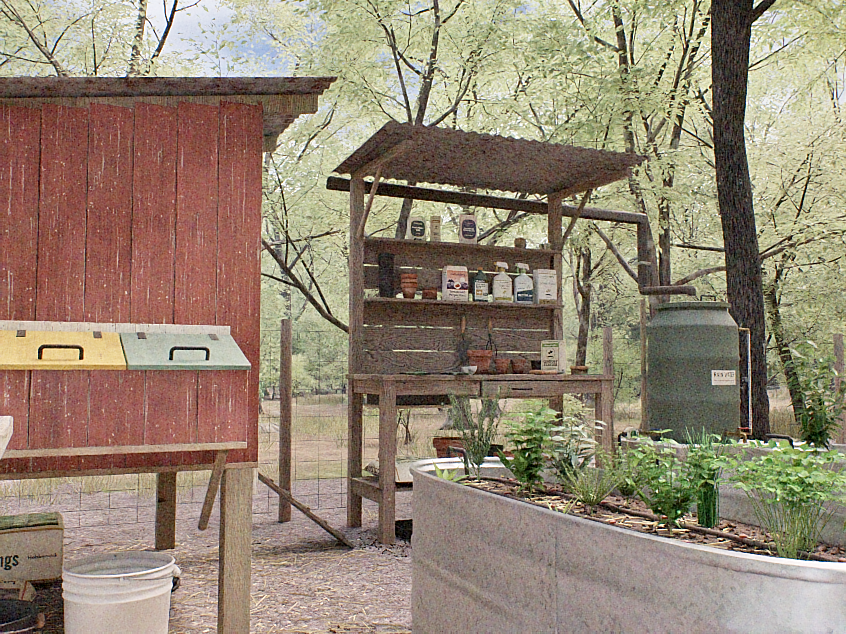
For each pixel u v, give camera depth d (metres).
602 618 1.757
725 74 6.322
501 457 2.590
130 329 2.535
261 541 4.461
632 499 2.550
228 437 2.375
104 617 2.246
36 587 3.516
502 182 5.363
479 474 3.052
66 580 2.284
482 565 2.221
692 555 1.554
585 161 4.948
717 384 5.254
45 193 2.538
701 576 1.549
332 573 3.769
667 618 1.606
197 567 3.870
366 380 4.704
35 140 2.535
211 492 2.526
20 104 2.541
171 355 2.318
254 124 2.823
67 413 2.202
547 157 4.877
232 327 2.755
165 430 2.304
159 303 2.661
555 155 4.827
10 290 2.484
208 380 2.360
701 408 5.243
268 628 2.975
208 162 2.751
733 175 6.227
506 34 8.067
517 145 4.630
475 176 5.211
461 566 2.334
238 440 2.387
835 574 1.402
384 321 5.046
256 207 2.810
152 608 2.314
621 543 1.709
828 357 3.420
